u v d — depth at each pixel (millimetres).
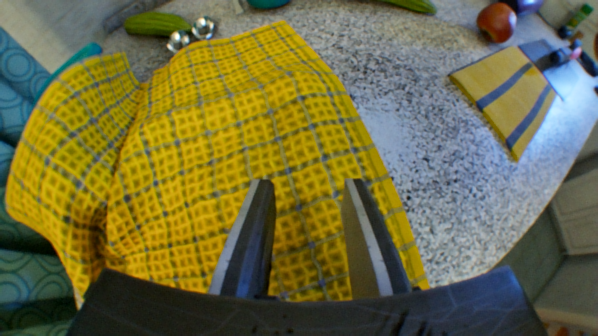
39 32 181
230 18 239
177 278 127
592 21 303
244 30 224
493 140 156
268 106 160
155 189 136
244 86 173
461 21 234
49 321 117
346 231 86
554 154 145
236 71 193
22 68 130
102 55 128
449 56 199
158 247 135
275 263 126
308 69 177
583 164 636
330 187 140
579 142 147
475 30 227
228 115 156
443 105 172
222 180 140
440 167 150
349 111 166
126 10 270
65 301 163
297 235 131
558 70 202
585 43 384
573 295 455
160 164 139
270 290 121
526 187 136
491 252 121
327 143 149
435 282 119
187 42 212
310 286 122
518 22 263
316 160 143
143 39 249
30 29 162
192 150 150
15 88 131
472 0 276
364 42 206
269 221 79
